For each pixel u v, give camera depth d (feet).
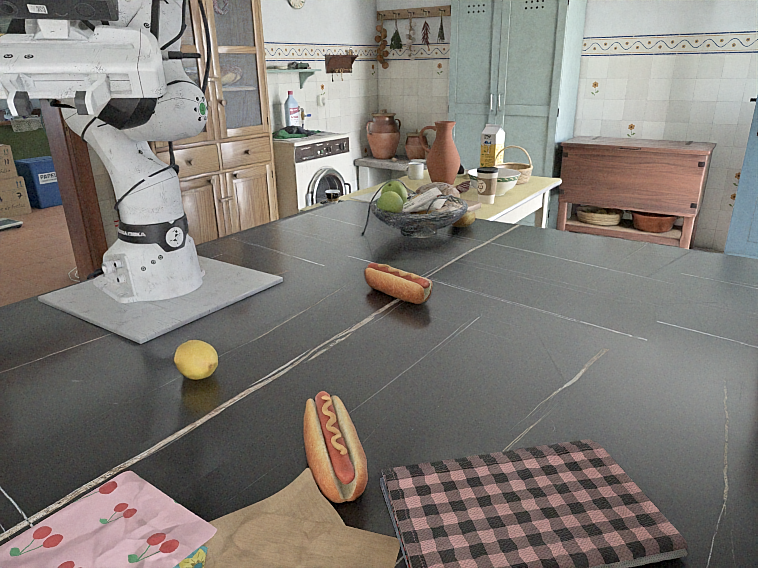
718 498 1.825
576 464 1.910
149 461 2.040
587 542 1.600
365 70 16.840
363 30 16.424
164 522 1.757
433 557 1.560
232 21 11.644
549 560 1.544
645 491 1.859
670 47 12.868
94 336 3.000
